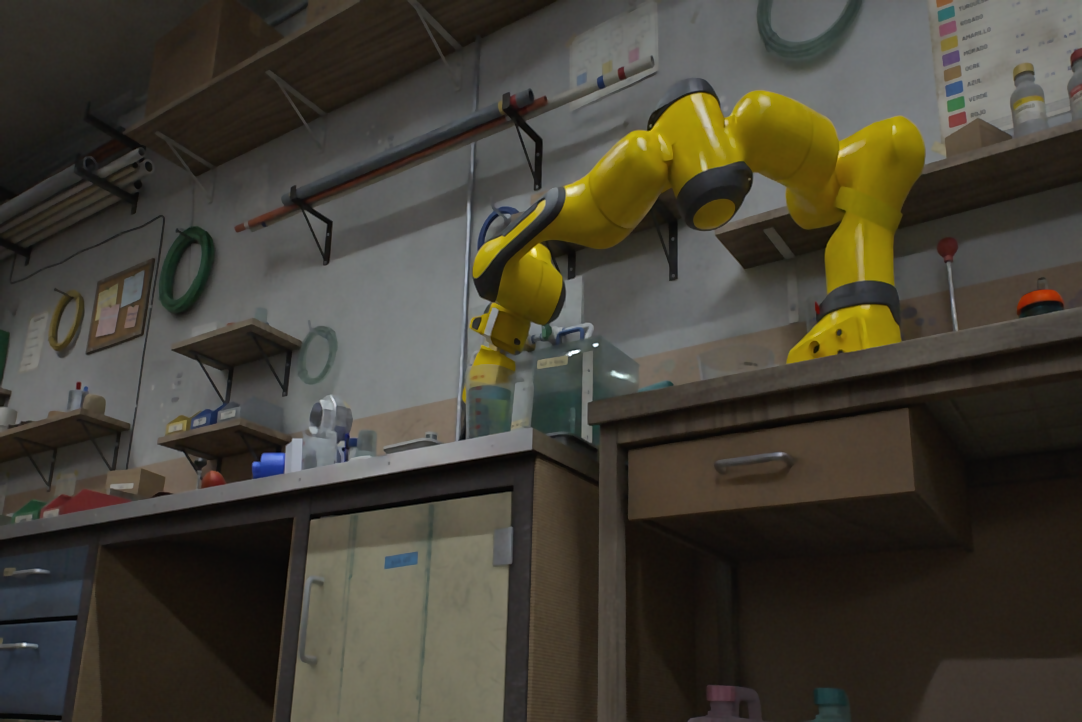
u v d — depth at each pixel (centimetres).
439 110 284.0
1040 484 164.4
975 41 190.3
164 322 346.7
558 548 150.6
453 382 253.3
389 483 166.9
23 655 225.1
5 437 359.1
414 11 271.1
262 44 327.6
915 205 181.8
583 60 253.0
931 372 126.8
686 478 146.6
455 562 153.4
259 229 309.2
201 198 352.5
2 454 382.7
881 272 150.1
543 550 146.7
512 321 174.0
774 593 187.3
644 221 223.6
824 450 134.8
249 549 240.6
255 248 323.8
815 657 179.7
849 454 132.6
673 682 179.9
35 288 416.9
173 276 350.8
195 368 327.6
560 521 152.1
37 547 233.7
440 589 153.9
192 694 232.8
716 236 195.5
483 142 269.1
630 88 241.3
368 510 171.9
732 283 209.8
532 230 154.9
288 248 312.6
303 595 172.8
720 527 157.1
